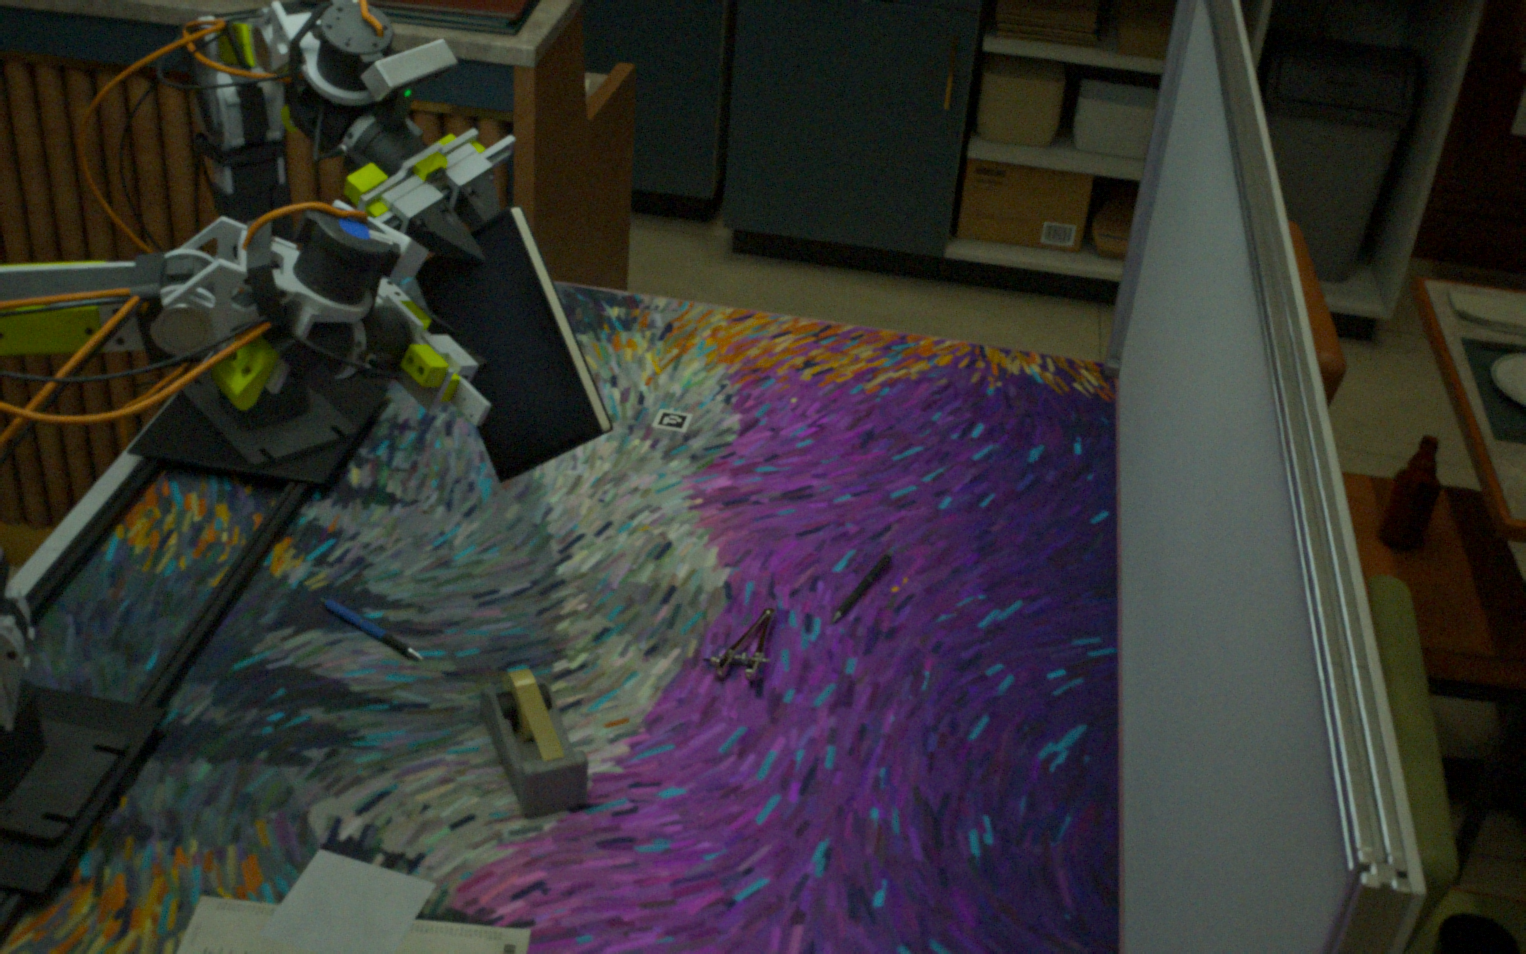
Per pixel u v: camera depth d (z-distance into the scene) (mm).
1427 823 1499
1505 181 4445
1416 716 1620
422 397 1385
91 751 1496
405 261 1316
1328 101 3925
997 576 1873
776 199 4123
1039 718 1684
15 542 3020
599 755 1595
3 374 1183
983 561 1894
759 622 1760
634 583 1815
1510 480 2241
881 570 1850
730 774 1587
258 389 1301
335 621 1726
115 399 2797
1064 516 1979
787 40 3911
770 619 1762
